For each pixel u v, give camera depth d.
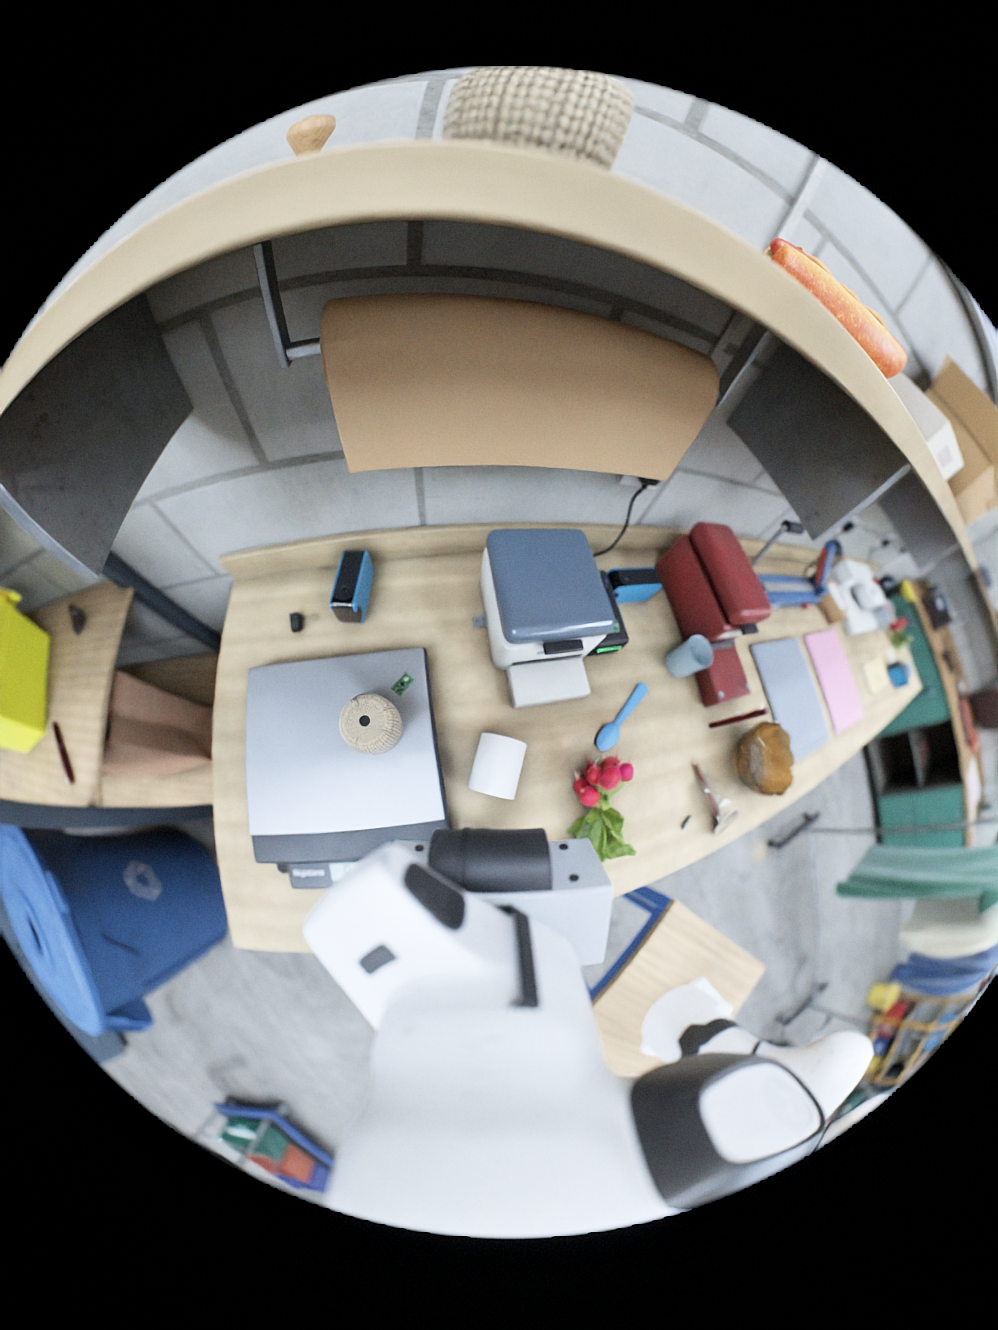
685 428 0.273
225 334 0.163
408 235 0.142
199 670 0.714
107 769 0.394
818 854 1.370
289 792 0.356
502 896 0.138
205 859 0.866
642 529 0.618
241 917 0.303
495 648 0.483
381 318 0.156
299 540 0.473
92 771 0.249
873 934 1.138
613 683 0.553
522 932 0.098
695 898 1.206
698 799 0.499
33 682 0.215
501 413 0.244
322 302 0.179
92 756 0.257
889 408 0.087
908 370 0.185
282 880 0.344
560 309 0.186
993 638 0.791
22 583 0.208
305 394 0.265
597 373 0.216
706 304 0.214
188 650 0.700
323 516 0.451
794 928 1.166
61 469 0.074
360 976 0.082
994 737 0.740
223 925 0.776
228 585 0.523
